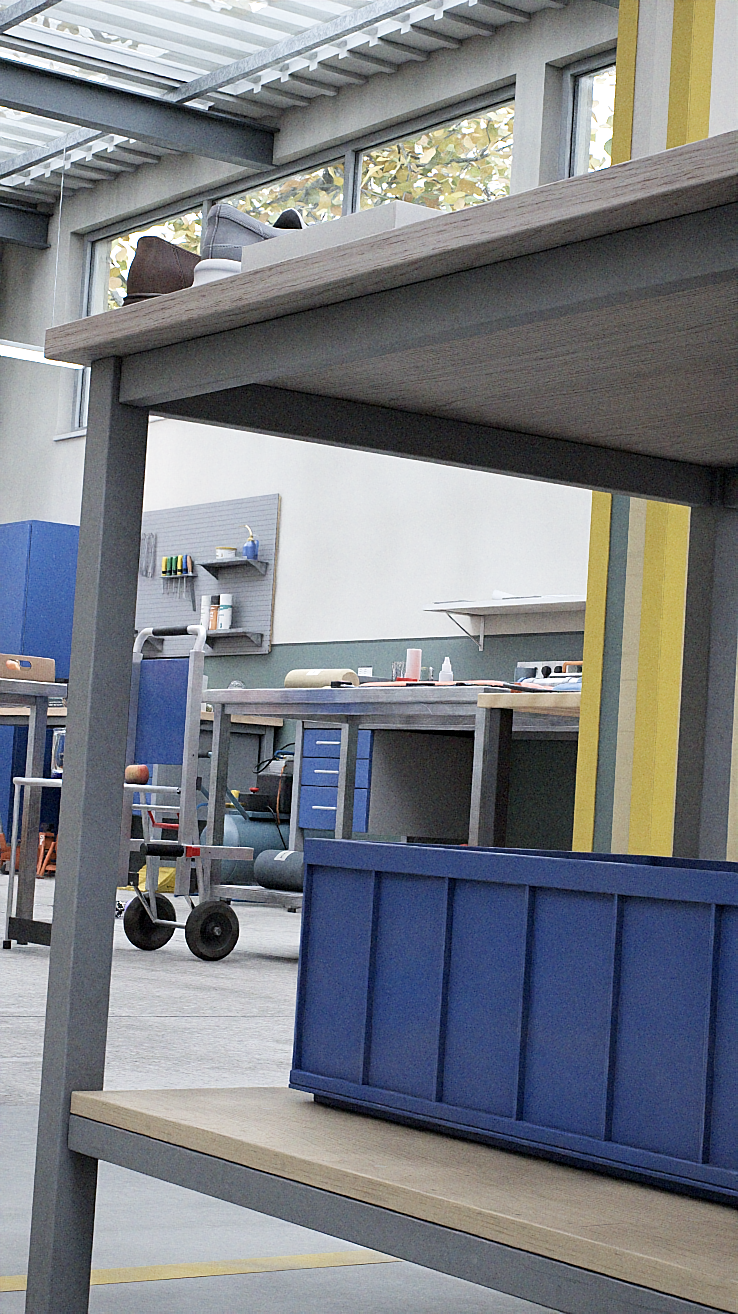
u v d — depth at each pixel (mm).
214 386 1849
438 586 10427
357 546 10979
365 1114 1886
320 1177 1617
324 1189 1614
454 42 10617
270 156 11906
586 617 4308
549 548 9807
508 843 9860
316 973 1943
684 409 2046
